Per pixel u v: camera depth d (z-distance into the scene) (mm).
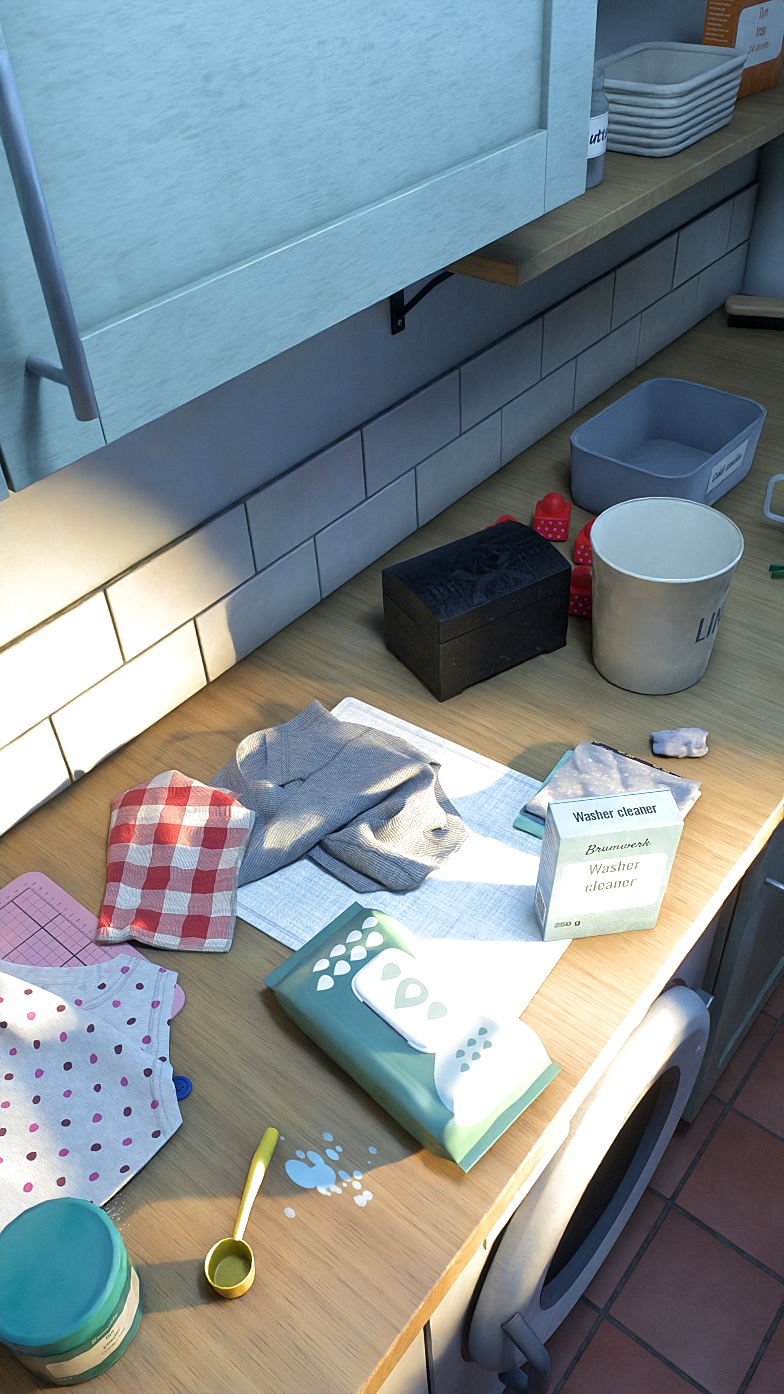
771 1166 1719
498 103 806
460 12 736
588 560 1405
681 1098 1404
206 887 1032
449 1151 808
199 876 1040
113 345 611
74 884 1060
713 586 1121
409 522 1472
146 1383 734
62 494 1008
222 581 1219
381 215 742
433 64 735
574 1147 1081
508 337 1486
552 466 1610
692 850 1055
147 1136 858
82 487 1024
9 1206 825
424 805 1052
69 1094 888
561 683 1247
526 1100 843
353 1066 861
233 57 607
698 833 1071
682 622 1143
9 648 1022
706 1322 1557
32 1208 743
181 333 646
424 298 1319
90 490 1032
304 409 1227
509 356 1503
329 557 1360
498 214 847
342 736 1168
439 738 1184
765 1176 1708
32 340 569
